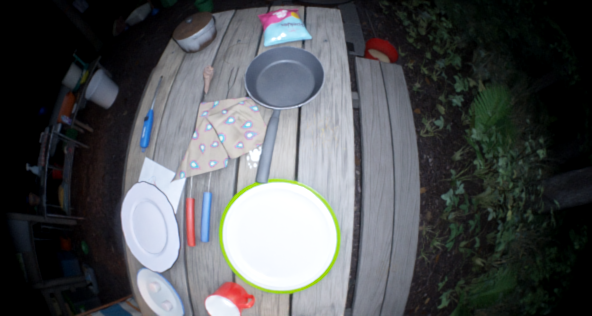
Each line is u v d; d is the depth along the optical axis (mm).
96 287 716
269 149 391
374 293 616
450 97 1283
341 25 566
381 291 617
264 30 532
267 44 526
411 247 663
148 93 498
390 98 822
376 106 809
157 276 353
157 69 523
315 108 483
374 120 792
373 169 742
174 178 424
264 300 367
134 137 460
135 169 436
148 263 353
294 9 576
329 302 368
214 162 434
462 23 1568
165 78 511
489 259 961
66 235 791
